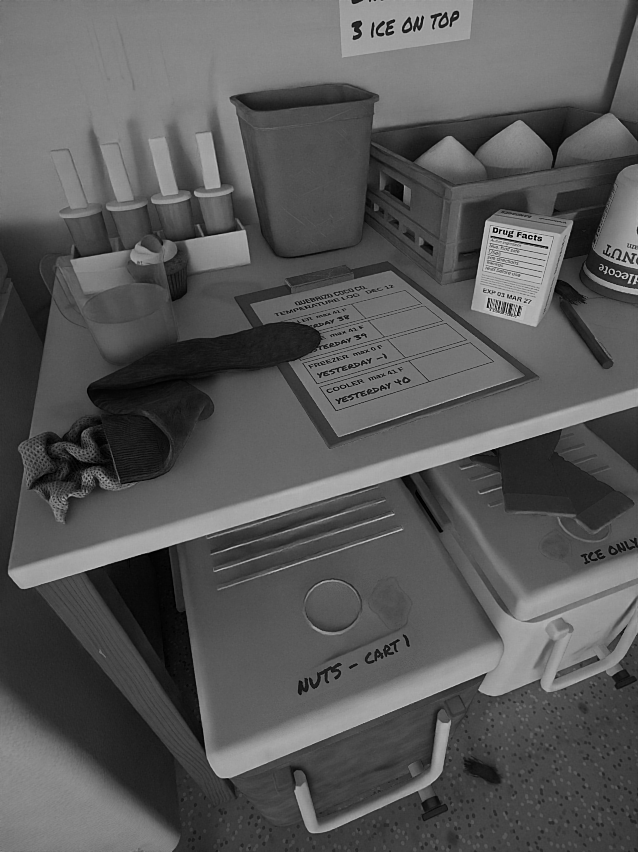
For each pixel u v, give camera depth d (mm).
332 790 763
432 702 626
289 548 723
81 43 638
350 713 564
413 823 846
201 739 703
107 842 661
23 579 357
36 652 476
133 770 659
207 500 390
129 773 641
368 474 412
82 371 534
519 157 697
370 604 652
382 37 742
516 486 810
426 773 749
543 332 547
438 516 863
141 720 753
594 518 771
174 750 667
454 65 799
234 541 737
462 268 636
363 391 476
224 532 748
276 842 836
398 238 721
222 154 769
